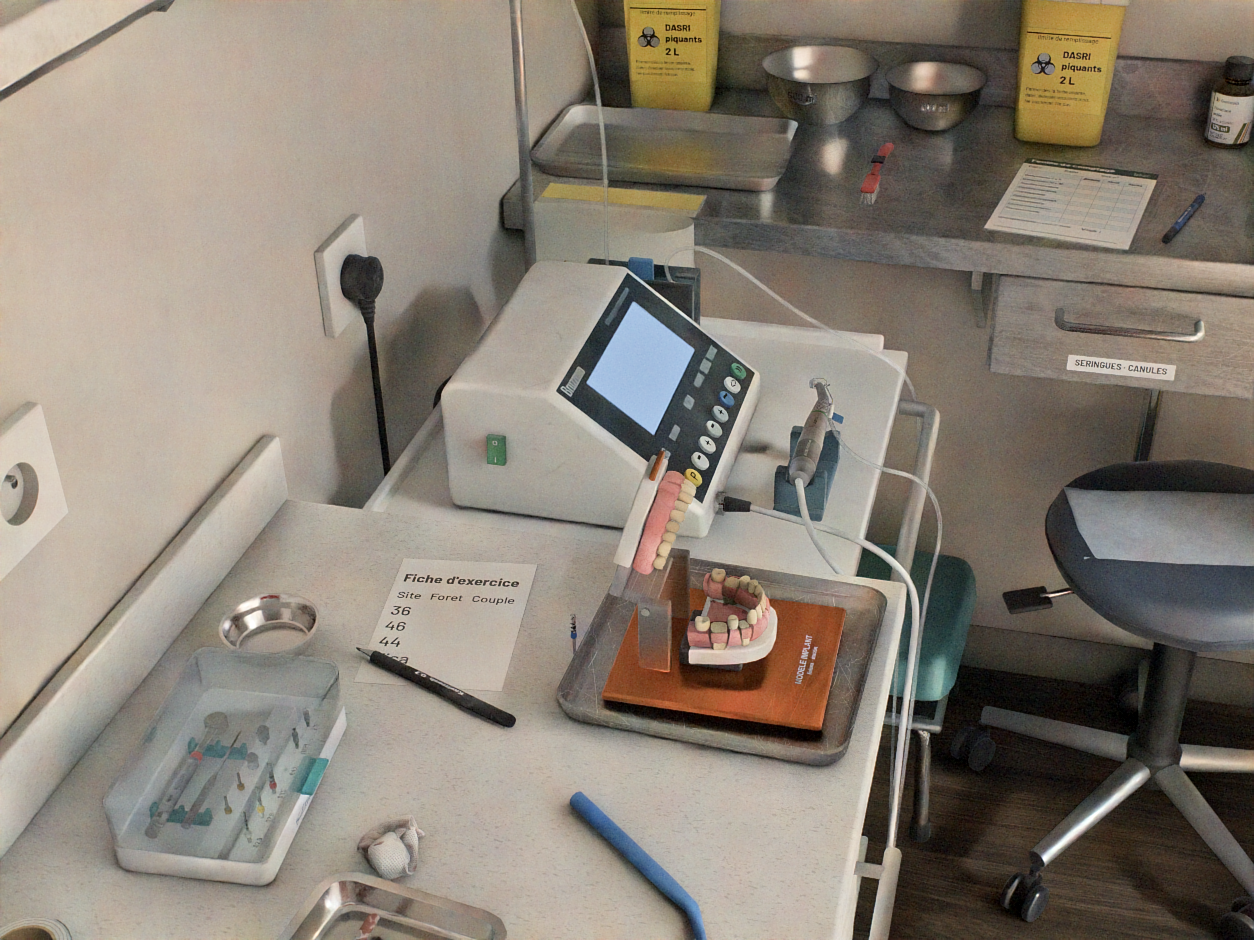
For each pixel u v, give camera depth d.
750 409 1.498
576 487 1.352
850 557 1.337
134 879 0.970
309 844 0.991
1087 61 1.817
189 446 1.180
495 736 1.071
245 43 1.188
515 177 1.834
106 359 1.059
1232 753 2.144
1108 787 2.092
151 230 1.093
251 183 1.223
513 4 1.508
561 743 1.064
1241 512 1.969
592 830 0.997
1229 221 1.696
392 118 1.470
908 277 2.165
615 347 1.411
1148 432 2.096
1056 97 1.851
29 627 1.011
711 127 1.938
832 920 0.933
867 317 2.213
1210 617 1.814
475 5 1.642
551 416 1.320
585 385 1.348
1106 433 2.214
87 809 1.021
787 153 1.822
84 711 1.055
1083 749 2.184
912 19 1.981
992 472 2.293
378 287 1.391
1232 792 2.244
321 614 1.186
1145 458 2.117
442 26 1.562
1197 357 1.677
